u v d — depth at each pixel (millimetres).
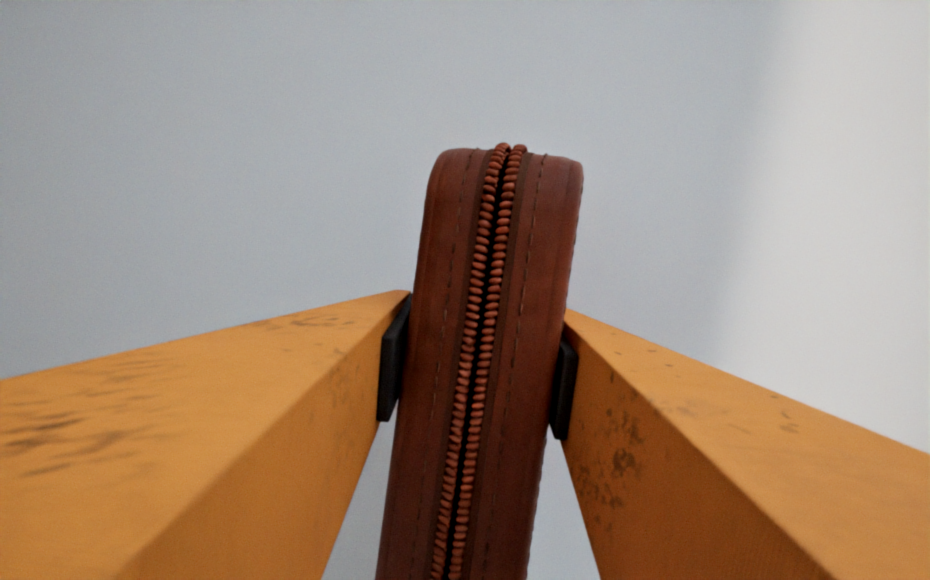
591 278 178
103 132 220
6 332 233
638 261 174
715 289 169
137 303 218
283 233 203
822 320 163
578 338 70
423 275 74
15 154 231
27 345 231
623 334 74
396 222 193
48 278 228
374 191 194
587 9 176
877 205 159
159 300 216
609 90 175
